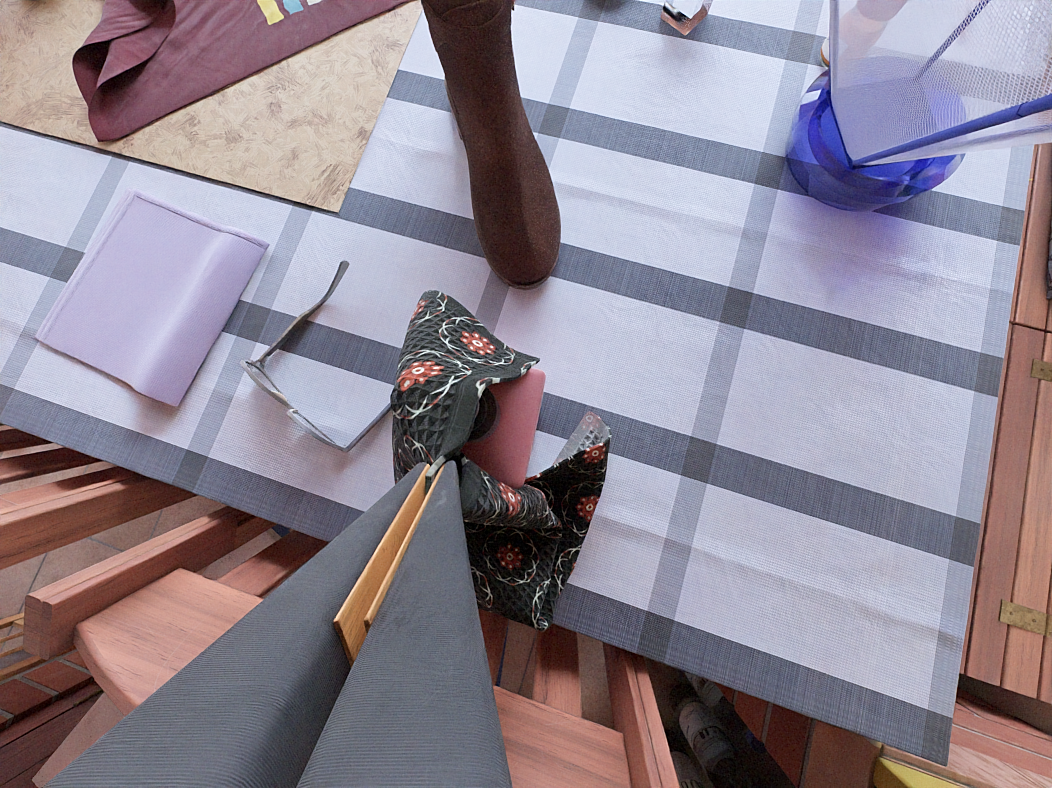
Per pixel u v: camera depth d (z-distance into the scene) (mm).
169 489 404
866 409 329
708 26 396
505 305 360
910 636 300
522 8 412
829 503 318
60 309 380
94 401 366
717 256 357
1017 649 583
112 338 373
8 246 399
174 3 422
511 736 255
